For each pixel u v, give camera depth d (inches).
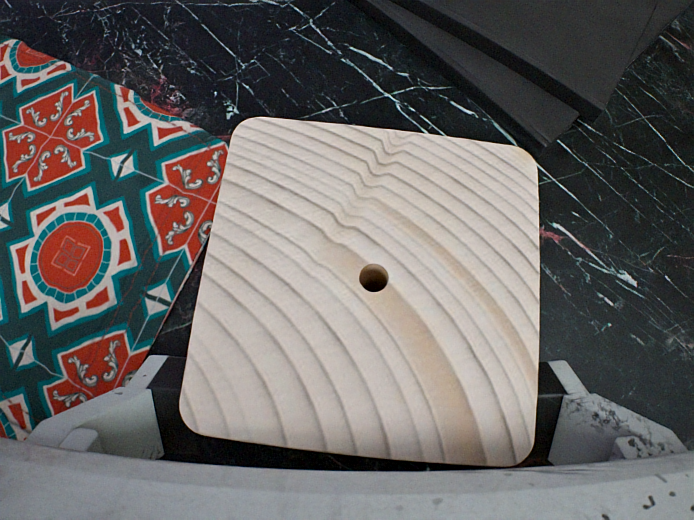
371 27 8.10
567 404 3.85
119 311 6.46
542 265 6.89
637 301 6.76
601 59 7.18
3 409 5.98
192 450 4.16
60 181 7.02
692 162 7.51
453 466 6.06
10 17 8.21
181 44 7.93
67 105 7.44
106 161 7.13
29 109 7.42
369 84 7.73
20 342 6.27
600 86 7.01
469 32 7.35
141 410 3.87
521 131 7.25
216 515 2.27
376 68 7.83
